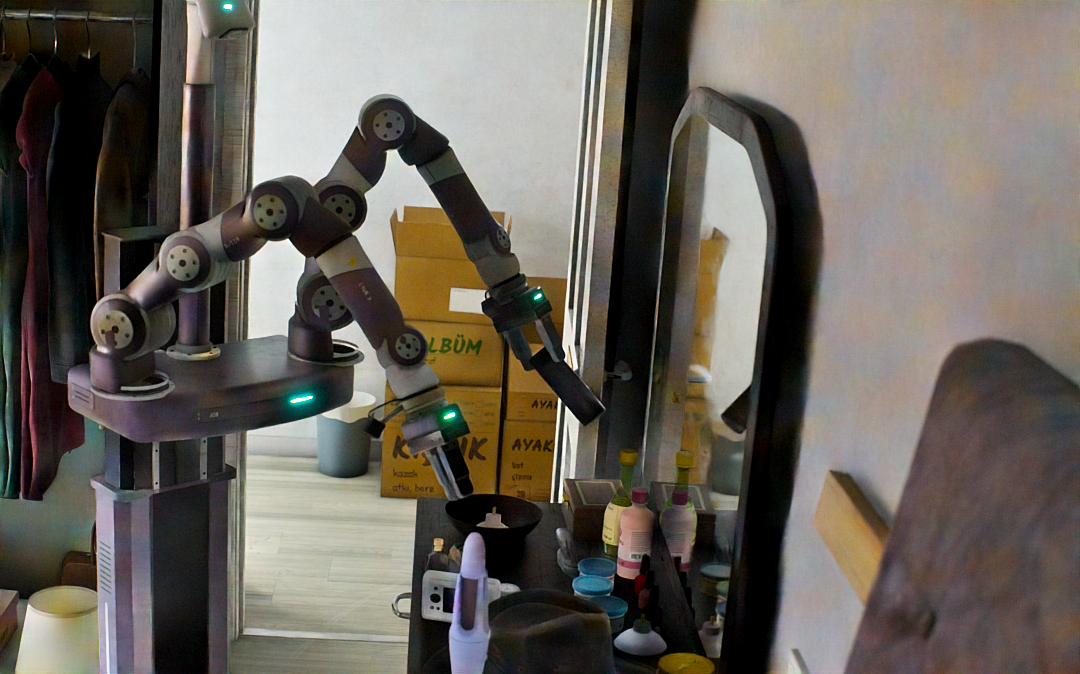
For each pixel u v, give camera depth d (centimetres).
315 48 524.7
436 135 256.4
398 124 252.6
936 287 143.9
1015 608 95.1
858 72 175.2
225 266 229.5
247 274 388.7
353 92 529.3
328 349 258.1
